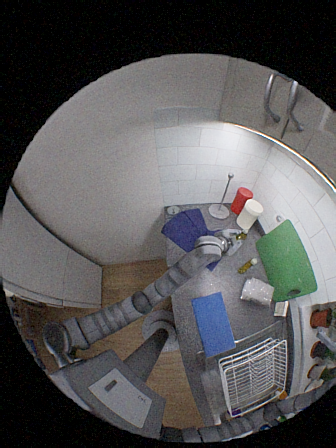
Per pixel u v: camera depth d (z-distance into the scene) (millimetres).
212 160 473
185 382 765
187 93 149
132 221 774
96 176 377
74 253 787
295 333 353
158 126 274
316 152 58
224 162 488
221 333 415
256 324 436
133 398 91
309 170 239
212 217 703
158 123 261
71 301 609
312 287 305
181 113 236
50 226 448
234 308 473
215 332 416
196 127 306
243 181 614
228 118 213
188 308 463
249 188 670
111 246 1005
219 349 374
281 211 480
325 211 230
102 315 237
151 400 119
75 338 124
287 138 93
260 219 668
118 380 129
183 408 469
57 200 338
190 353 367
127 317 292
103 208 580
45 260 380
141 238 1003
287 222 439
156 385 690
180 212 699
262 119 113
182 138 349
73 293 665
